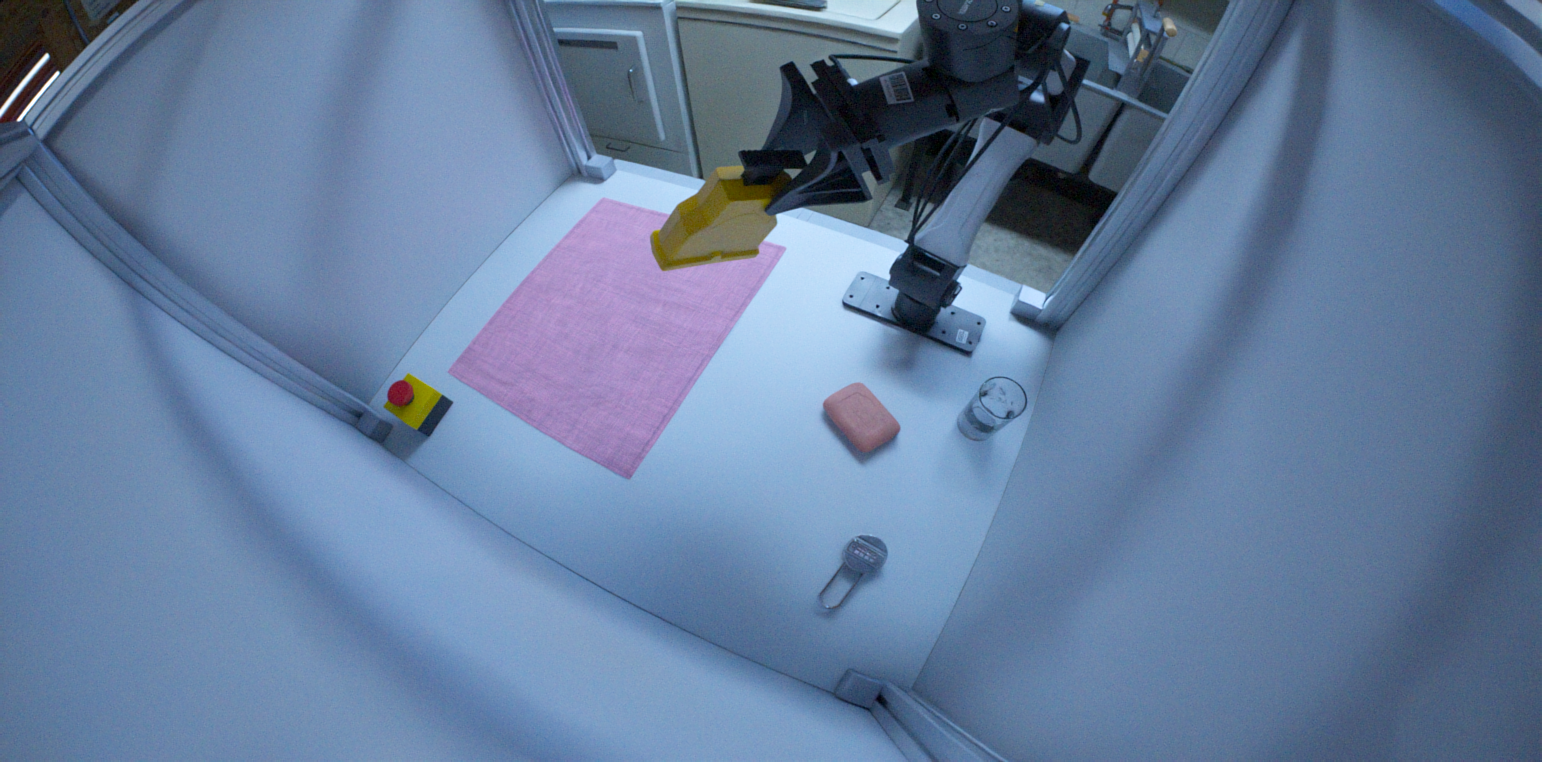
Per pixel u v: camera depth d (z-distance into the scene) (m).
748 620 0.572
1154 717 0.167
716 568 0.601
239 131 0.326
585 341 0.741
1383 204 0.129
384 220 0.592
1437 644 0.051
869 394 0.672
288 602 0.123
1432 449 0.086
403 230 0.632
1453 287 0.083
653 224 0.841
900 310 0.722
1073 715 0.230
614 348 0.735
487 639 0.220
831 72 0.292
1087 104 1.202
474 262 0.801
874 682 0.505
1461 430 0.073
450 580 0.280
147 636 0.051
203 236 0.344
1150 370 0.373
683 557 0.607
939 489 0.639
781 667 0.546
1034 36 0.279
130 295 0.237
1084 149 1.354
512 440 0.675
